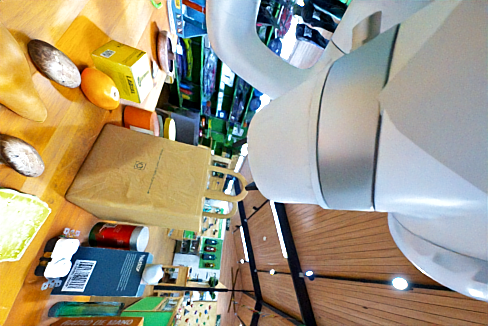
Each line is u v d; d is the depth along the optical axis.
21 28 0.185
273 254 3.900
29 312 0.243
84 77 0.258
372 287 1.735
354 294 1.948
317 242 2.445
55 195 0.256
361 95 0.051
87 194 0.282
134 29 0.396
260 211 4.363
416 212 0.064
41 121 0.206
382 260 1.611
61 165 0.259
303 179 0.088
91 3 0.269
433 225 0.063
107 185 0.298
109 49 0.305
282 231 3.031
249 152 0.107
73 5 0.240
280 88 0.233
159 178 0.333
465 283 0.064
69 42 0.242
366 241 1.742
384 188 0.058
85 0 0.258
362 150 0.054
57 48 0.227
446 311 1.225
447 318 1.224
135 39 0.406
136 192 0.309
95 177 0.297
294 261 2.915
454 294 1.177
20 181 0.206
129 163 0.326
